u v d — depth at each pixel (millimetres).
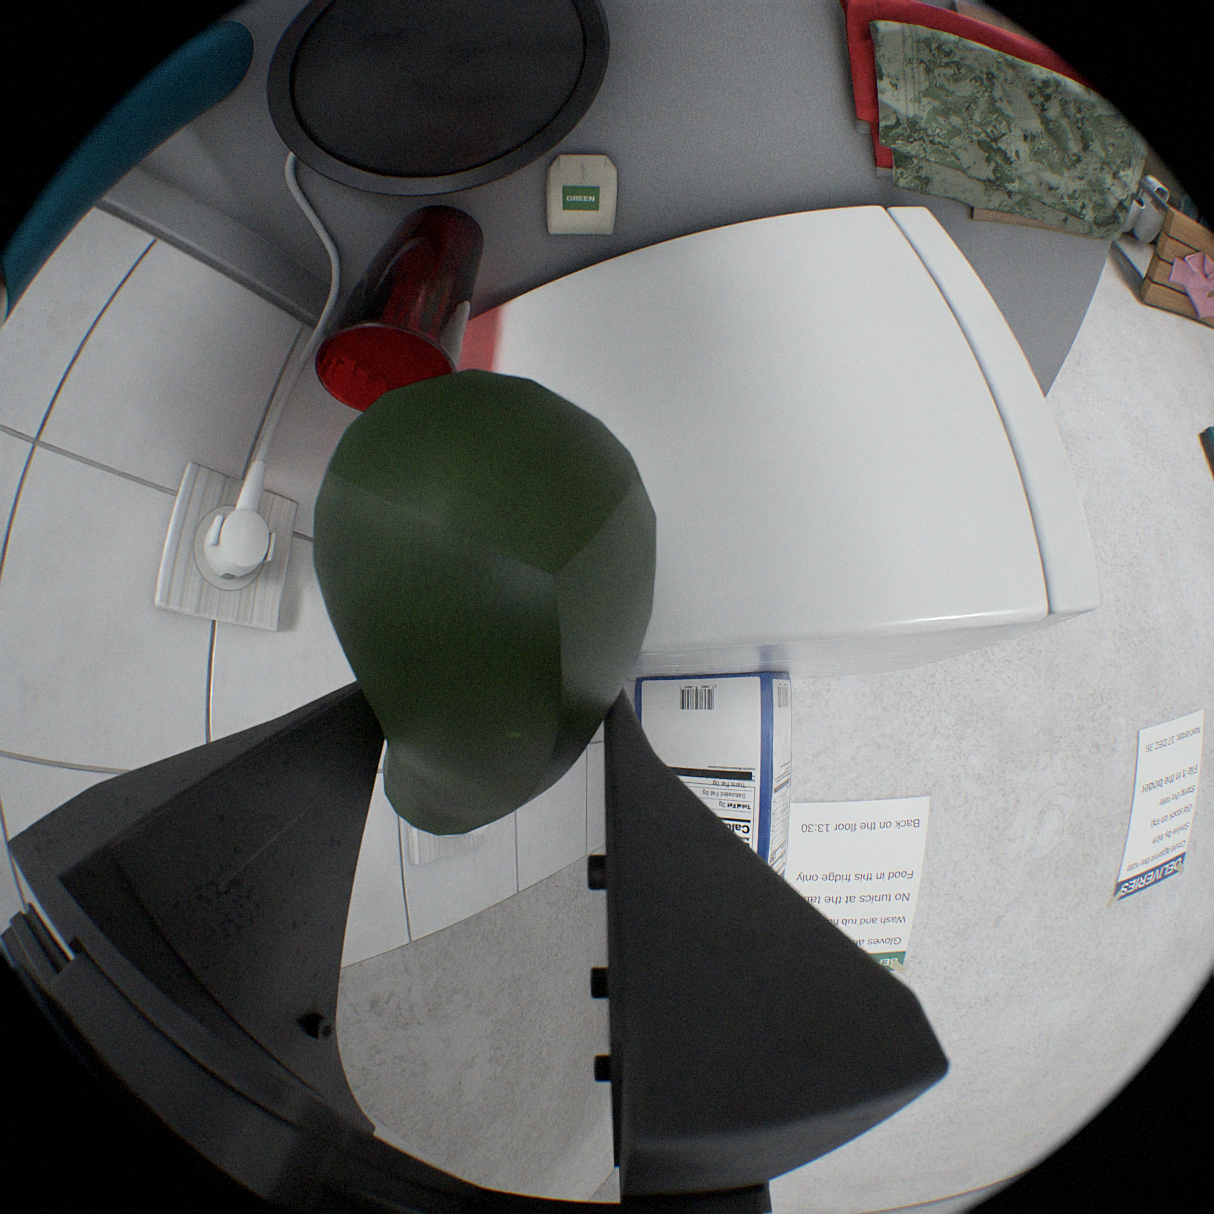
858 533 154
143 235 89
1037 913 344
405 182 162
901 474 149
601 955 553
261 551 189
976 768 465
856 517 155
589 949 526
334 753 70
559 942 466
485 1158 219
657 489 194
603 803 591
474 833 314
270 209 154
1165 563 326
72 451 96
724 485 181
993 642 208
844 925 491
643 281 225
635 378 212
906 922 449
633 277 230
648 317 217
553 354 242
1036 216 115
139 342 121
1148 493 351
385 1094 183
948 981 381
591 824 556
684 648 180
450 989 298
